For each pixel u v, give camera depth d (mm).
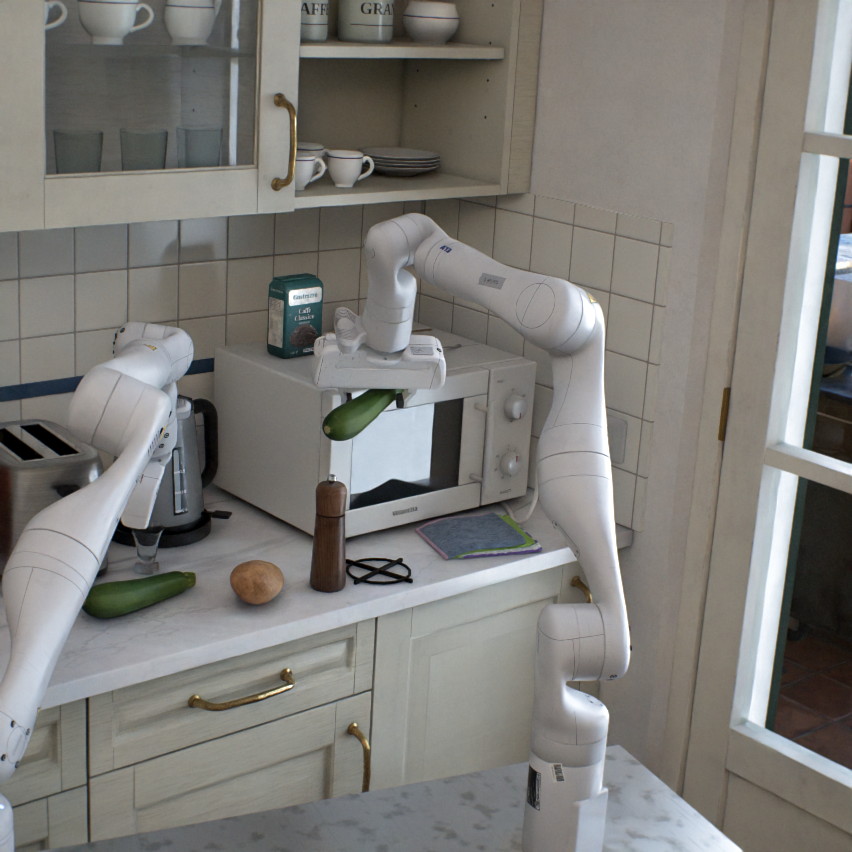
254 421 2635
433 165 2756
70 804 2125
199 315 2745
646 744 2762
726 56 2427
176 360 2051
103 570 2359
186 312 2725
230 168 2330
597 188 2660
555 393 1994
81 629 2184
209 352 2779
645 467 2656
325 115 2796
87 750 2128
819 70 2373
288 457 2572
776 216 2449
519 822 1998
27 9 2055
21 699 1550
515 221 2814
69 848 1879
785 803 2625
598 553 1868
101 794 2155
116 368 1868
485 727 2649
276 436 2590
